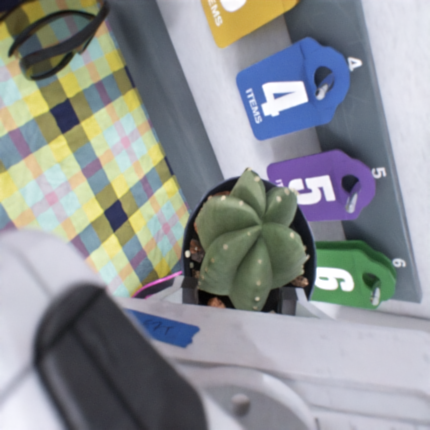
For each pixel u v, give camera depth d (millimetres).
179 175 545
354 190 398
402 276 458
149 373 53
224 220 172
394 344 145
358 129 402
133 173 485
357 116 396
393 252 449
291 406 100
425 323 477
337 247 478
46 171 403
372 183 402
